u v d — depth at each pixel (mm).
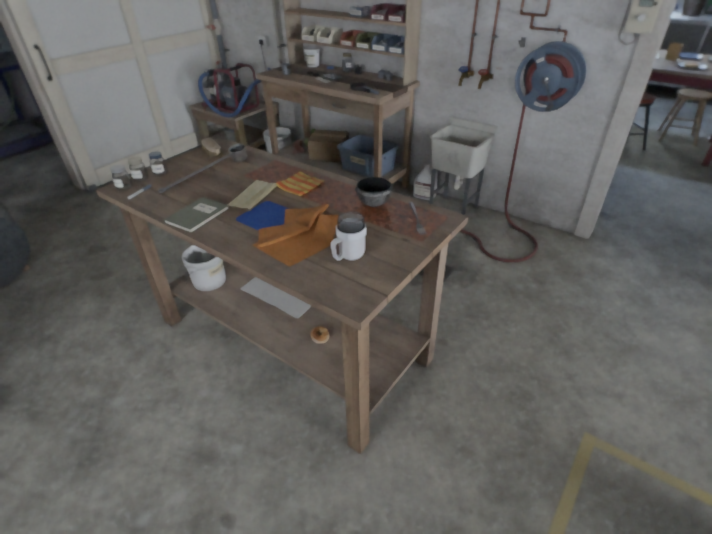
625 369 2258
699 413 2051
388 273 1525
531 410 2078
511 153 3201
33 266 3029
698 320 2522
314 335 2139
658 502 1743
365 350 1568
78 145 3676
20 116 4925
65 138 3602
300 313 2297
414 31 3086
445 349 2382
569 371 2253
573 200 3108
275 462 1898
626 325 2501
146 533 1684
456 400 2128
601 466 1861
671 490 1778
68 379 2265
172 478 1850
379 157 3296
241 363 2329
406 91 3232
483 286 2787
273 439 1983
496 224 3352
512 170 3102
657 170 4020
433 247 1642
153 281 2352
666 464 1863
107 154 3913
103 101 3733
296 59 3794
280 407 2113
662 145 4457
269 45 4028
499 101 3065
